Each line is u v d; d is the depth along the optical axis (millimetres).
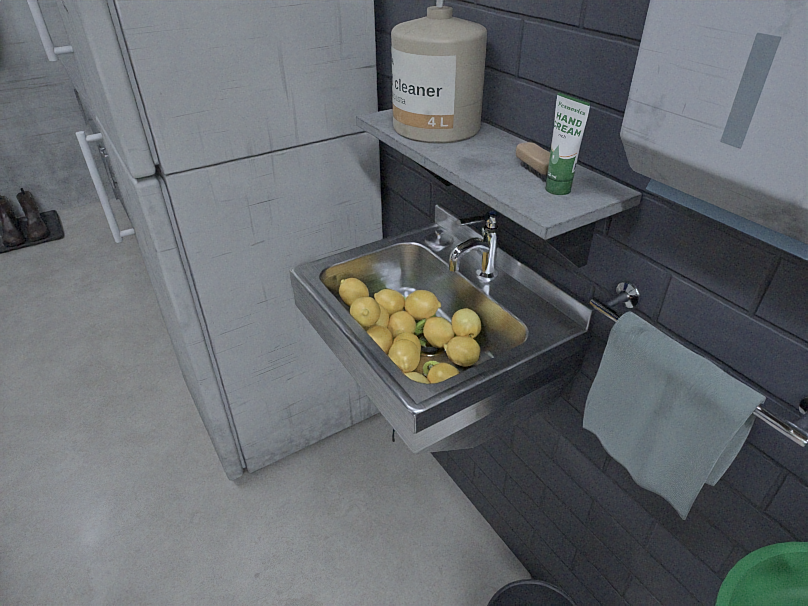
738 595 642
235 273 1423
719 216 682
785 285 722
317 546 1668
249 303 1492
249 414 1696
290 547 1666
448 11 955
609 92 852
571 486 1281
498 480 1577
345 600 1542
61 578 1595
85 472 1884
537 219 792
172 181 1222
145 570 1613
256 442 1774
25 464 1911
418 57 943
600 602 1336
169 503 1787
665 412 839
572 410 1186
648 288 910
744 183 594
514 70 1006
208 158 1239
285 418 1790
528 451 1390
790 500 817
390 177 1535
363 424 2045
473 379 940
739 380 824
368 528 1714
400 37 950
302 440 1888
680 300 866
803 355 732
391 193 1561
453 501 1788
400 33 952
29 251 3031
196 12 1084
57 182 3327
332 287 1251
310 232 1483
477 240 1117
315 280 1181
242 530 1711
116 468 1896
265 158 1311
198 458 1928
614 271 960
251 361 1596
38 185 3282
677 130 637
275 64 1214
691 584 1051
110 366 2300
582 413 1160
